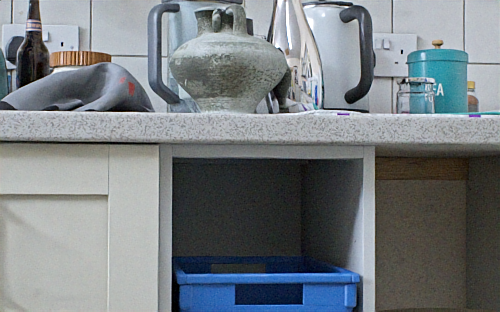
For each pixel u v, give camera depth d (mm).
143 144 1454
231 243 2029
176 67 1527
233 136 1446
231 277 1488
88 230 1448
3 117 1406
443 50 1826
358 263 1559
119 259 1444
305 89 1622
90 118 1421
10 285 1432
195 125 1439
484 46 2134
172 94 1763
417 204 2115
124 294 1443
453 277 2120
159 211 1494
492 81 2134
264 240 2038
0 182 1426
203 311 1487
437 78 1825
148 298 1448
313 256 1915
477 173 2056
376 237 2102
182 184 2020
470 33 2131
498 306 1937
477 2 2135
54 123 1414
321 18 1794
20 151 1431
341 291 1514
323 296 1510
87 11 2031
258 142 1453
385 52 2096
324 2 1798
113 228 1444
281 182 2045
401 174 2087
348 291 1513
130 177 1449
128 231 1447
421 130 1481
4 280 1431
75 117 1418
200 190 2024
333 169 1745
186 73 1515
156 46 1745
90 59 1753
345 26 1799
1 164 1427
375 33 2095
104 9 2036
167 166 1496
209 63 1488
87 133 1420
